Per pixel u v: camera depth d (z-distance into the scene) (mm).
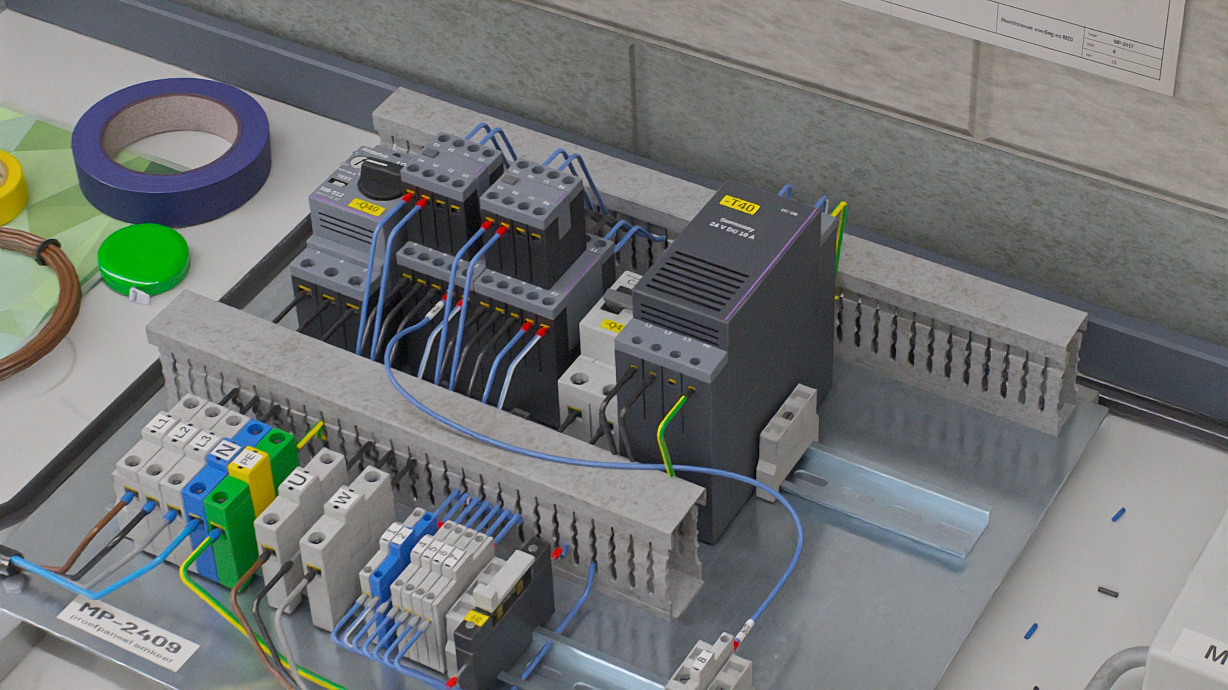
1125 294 1314
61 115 1520
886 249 1266
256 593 1191
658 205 1299
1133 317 1290
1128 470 1265
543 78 1440
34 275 1404
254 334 1235
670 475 1151
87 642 1172
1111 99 1244
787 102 1354
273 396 1225
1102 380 1315
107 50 1568
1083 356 1309
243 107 1477
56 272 1387
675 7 1356
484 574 1141
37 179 1469
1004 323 1222
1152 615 1193
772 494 1159
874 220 1374
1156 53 1210
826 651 1152
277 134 1498
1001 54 1262
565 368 1245
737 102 1373
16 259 1415
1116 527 1236
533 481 1155
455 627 1125
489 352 1256
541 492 1157
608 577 1173
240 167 1433
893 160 1340
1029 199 1308
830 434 1257
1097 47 1225
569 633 1165
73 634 1176
